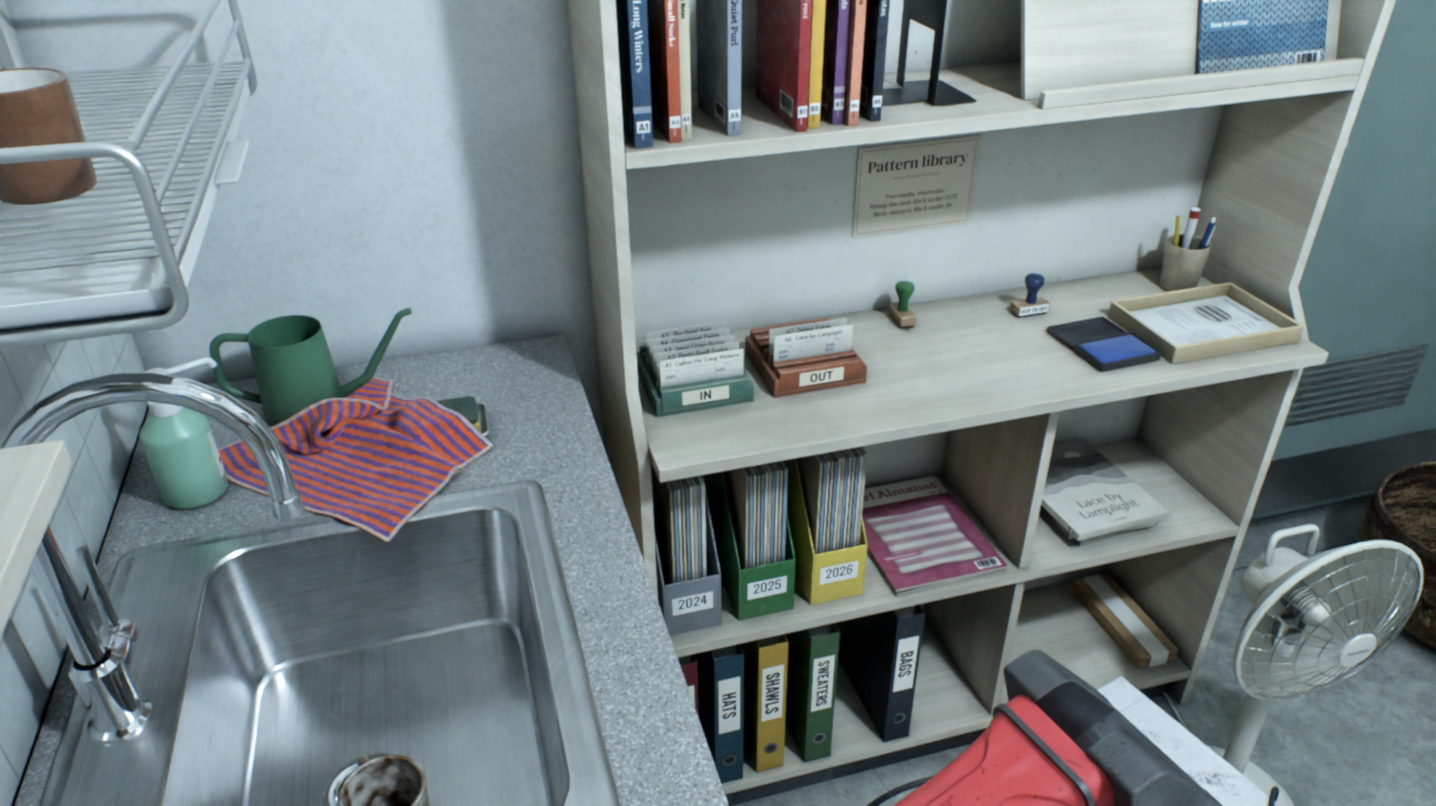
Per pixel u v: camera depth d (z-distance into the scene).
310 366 1.352
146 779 0.912
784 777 1.873
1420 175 2.155
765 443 1.418
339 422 1.346
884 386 1.544
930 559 1.779
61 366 1.155
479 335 1.590
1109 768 0.494
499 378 1.495
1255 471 1.809
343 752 1.143
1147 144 1.744
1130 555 1.823
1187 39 1.453
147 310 0.758
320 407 1.371
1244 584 1.661
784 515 1.595
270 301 1.471
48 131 0.806
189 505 1.234
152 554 1.167
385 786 1.046
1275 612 1.641
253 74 1.247
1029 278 1.700
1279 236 1.676
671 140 1.270
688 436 1.434
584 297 1.607
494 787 1.102
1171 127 1.740
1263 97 1.465
